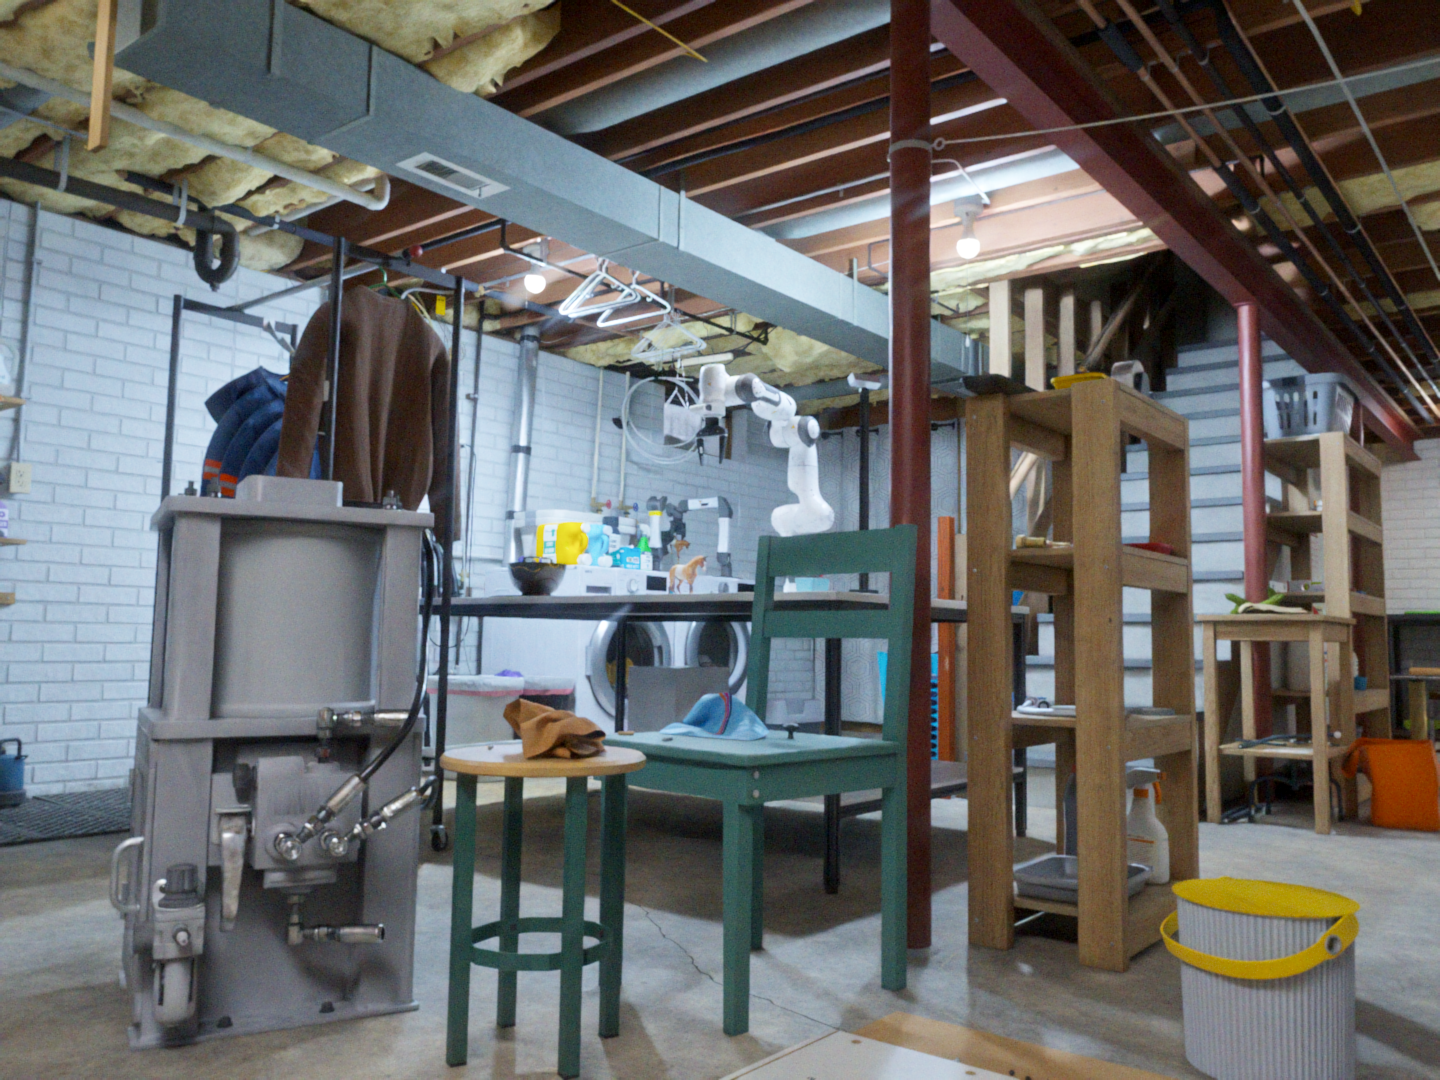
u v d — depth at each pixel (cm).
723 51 334.4
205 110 361.5
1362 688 509.6
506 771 163.4
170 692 179.0
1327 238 449.2
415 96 330.7
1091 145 333.9
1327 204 425.4
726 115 362.3
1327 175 391.9
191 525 182.0
